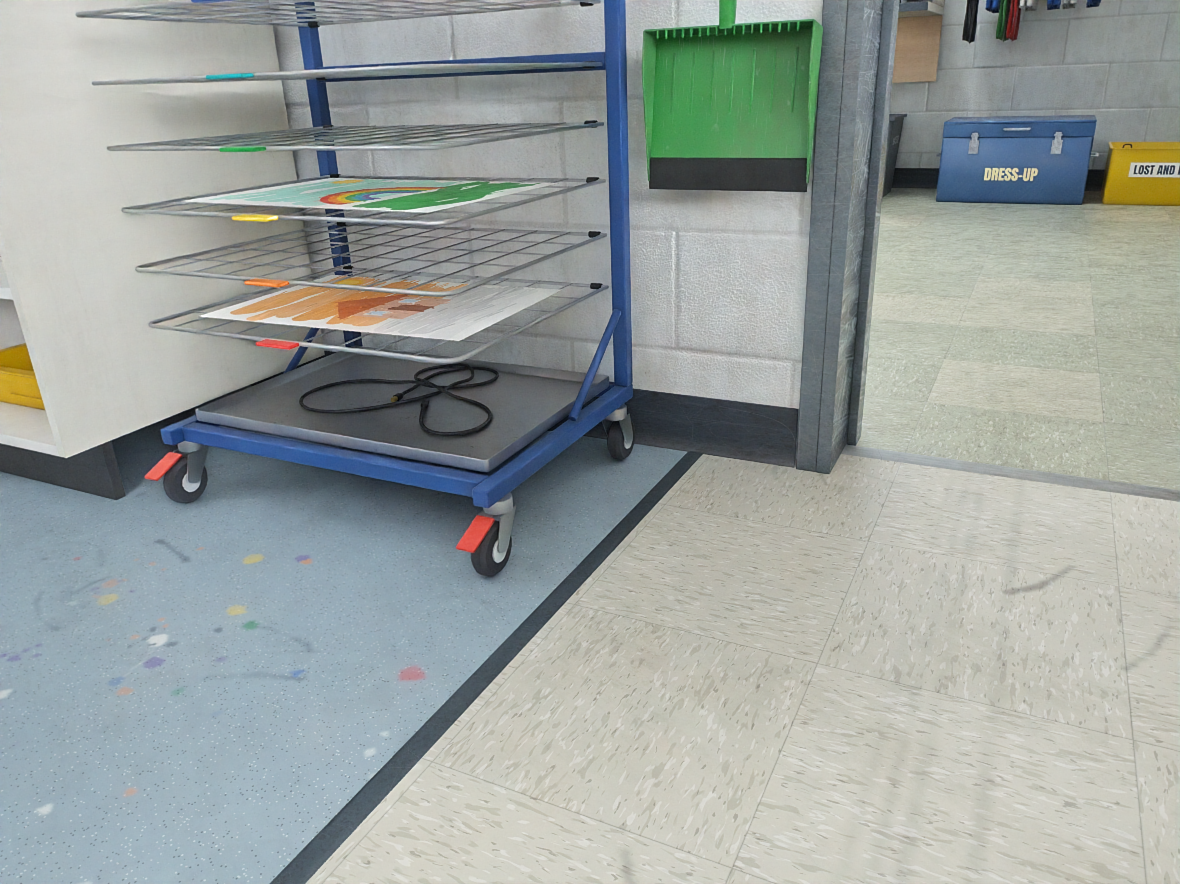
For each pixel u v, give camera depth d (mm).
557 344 1603
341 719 931
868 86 1279
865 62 1237
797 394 1434
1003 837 758
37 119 1257
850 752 858
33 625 1119
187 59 1457
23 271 1270
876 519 1297
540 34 1407
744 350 1447
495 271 1606
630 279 1433
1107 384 1792
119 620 1123
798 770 839
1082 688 932
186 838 790
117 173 1376
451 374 1577
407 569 1214
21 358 1638
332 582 1189
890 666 979
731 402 1488
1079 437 1548
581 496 1404
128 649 1063
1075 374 1856
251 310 1346
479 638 1057
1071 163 3926
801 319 1386
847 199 1277
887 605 1089
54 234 1302
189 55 1460
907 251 3141
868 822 778
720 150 1293
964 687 941
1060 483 1379
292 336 1753
